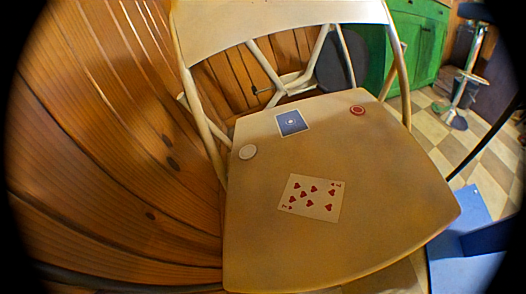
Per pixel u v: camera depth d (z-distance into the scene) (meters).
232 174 0.268
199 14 0.169
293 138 0.283
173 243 0.283
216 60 0.832
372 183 0.170
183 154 0.508
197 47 0.195
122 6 0.188
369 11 0.140
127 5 0.208
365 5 0.136
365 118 0.257
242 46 0.805
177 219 0.351
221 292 0.324
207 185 0.618
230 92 1.017
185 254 0.300
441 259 0.166
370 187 0.168
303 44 0.851
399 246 0.098
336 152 0.229
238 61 0.872
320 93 1.146
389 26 0.144
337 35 0.544
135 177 0.254
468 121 0.381
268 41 0.810
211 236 0.464
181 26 0.177
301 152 0.253
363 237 0.129
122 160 0.227
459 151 0.353
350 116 0.274
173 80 0.556
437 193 0.106
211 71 0.877
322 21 0.166
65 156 0.086
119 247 0.140
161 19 0.466
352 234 0.138
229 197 0.234
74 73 0.096
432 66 0.579
